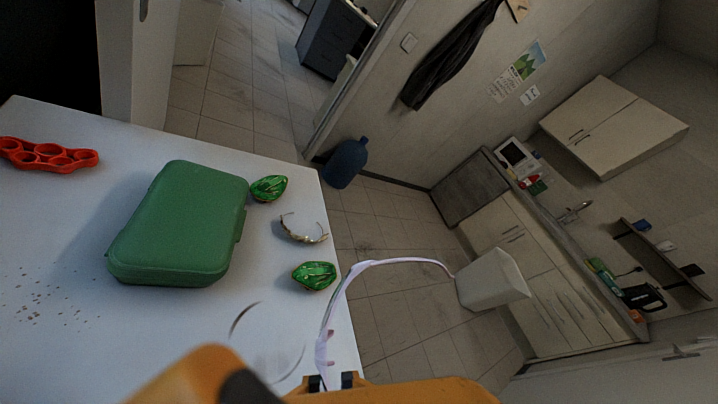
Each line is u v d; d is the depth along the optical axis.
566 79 2.120
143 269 0.289
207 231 0.354
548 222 2.000
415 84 1.611
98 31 0.349
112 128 0.433
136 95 0.464
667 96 1.995
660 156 1.970
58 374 0.246
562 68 1.993
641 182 2.027
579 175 2.351
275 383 0.349
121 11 0.341
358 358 0.448
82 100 1.018
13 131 0.345
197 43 1.669
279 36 3.291
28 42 0.647
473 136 2.380
